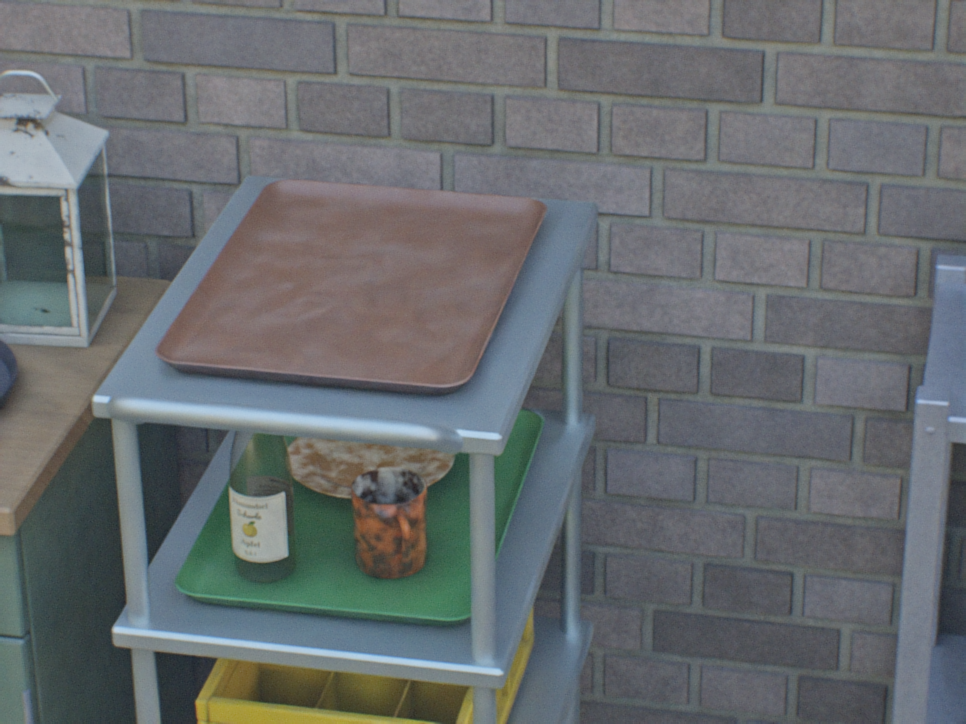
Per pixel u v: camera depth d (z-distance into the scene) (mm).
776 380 3339
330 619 2914
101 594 3282
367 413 2735
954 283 3153
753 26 3132
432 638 2880
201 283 2950
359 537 2966
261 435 3236
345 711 3241
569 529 3347
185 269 3029
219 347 2856
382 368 2810
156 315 2931
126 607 2940
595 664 3598
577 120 3231
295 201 3172
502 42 3207
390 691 3214
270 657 2878
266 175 3353
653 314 3333
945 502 3289
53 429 3081
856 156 3180
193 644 2891
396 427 2615
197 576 2979
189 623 2911
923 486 2914
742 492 3424
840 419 3347
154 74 3320
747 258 3270
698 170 3235
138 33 3307
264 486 2988
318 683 3230
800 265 3260
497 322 2907
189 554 2991
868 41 3112
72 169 3162
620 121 3220
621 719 3624
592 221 3142
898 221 3207
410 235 3089
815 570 3460
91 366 3213
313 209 3154
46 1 3312
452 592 2950
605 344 3372
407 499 3007
